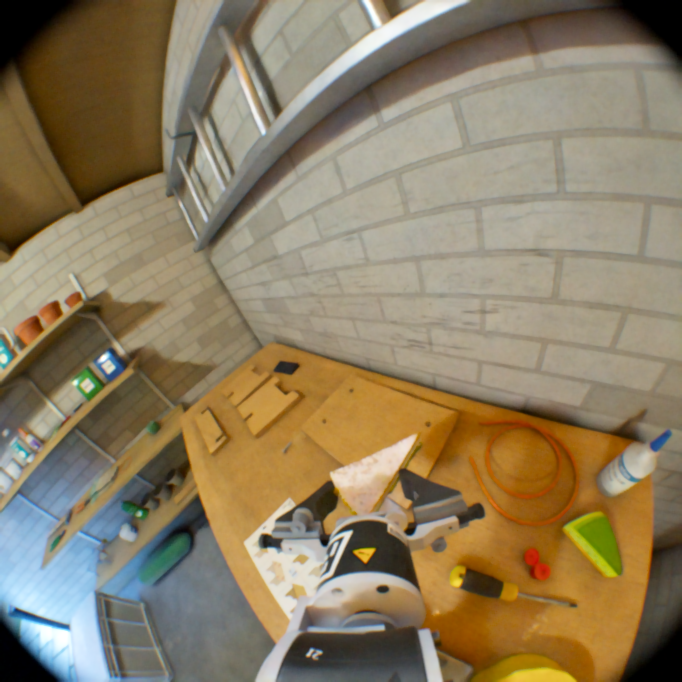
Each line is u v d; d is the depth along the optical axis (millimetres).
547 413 330
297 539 122
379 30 92
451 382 474
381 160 269
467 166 206
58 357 545
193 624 490
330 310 618
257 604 212
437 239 301
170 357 1006
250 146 388
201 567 814
